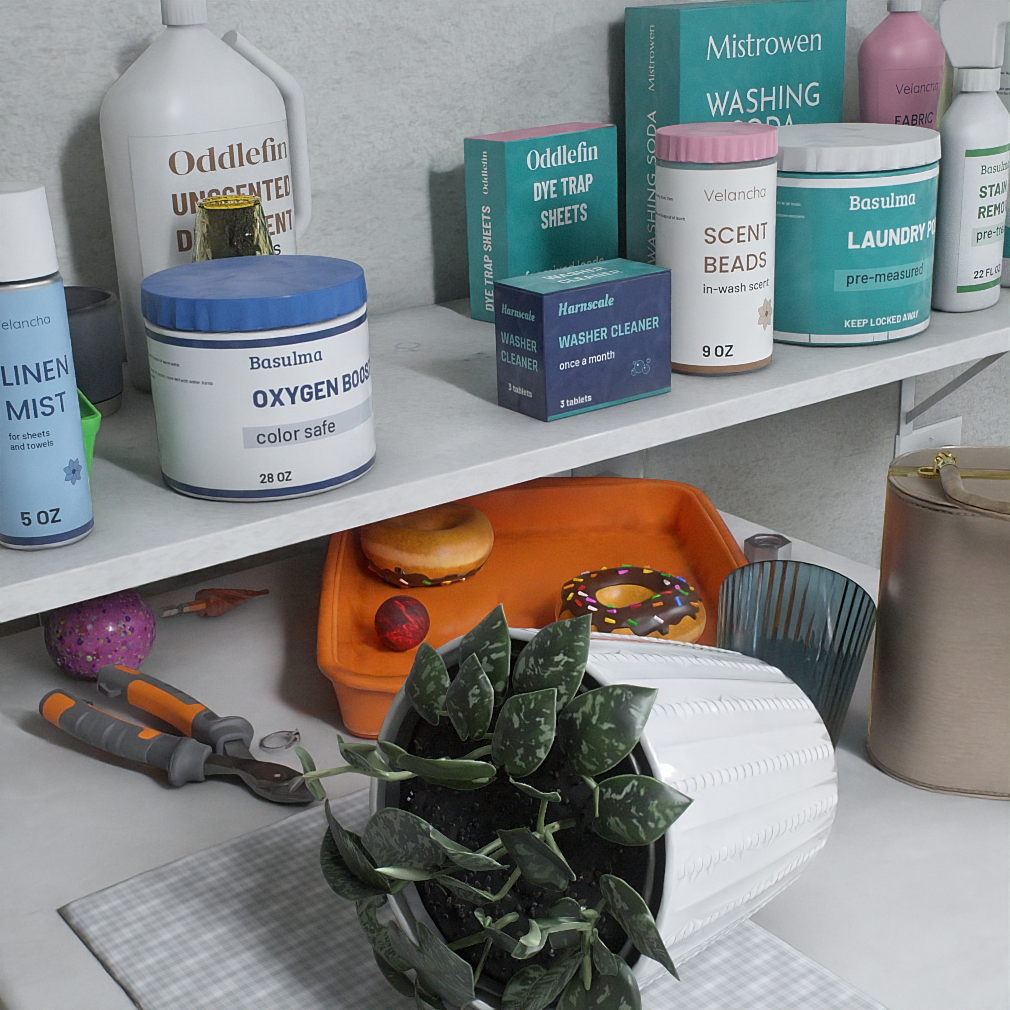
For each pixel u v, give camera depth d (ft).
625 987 1.945
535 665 2.007
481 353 4.009
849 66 5.341
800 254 3.887
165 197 3.553
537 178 4.212
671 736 1.996
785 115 4.673
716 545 3.606
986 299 4.256
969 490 2.671
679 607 3.231
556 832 2.065
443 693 2.128
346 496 3.009
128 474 3.182
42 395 2.705
